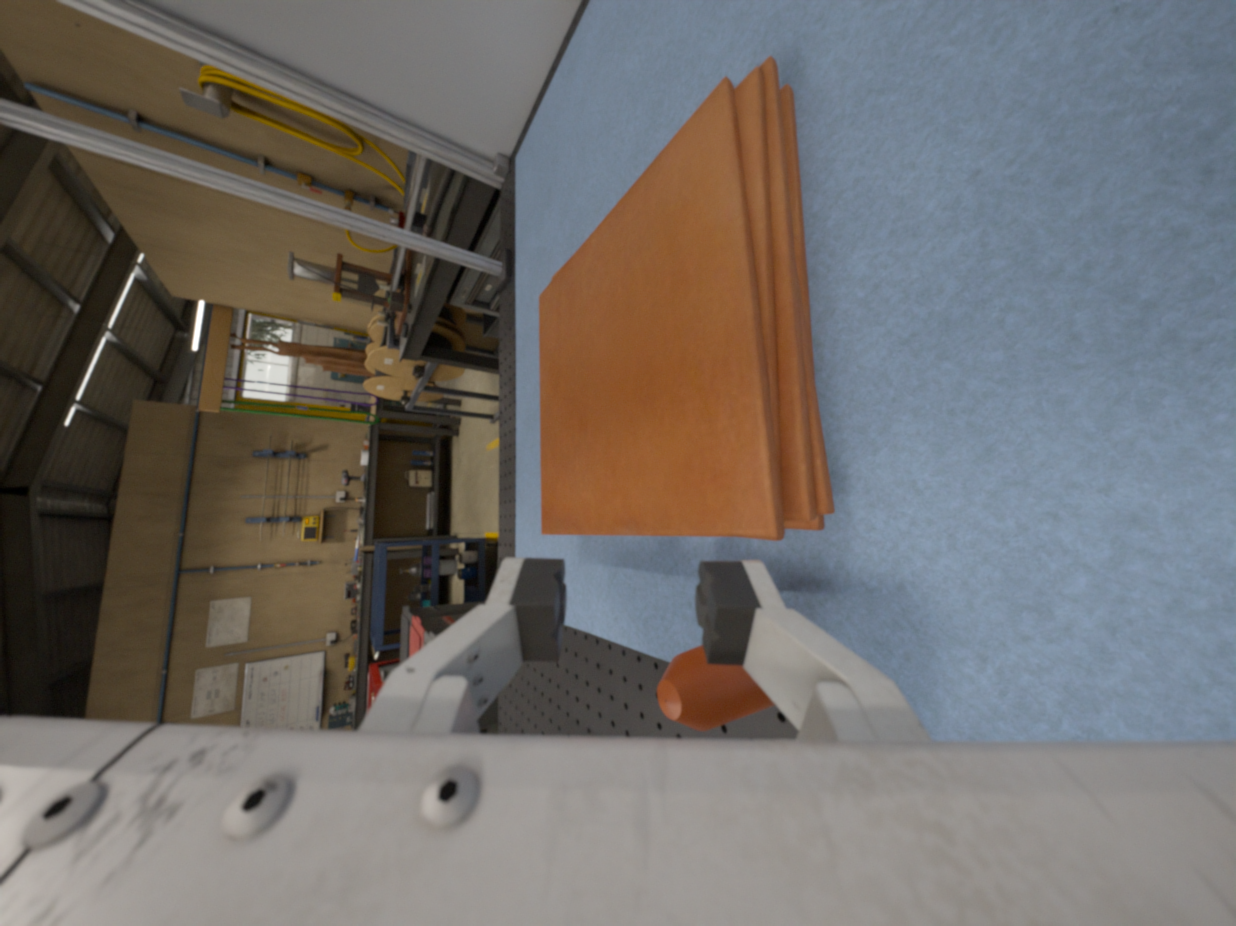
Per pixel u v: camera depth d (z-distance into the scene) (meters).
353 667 3.880
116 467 6.633
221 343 2.588
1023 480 0.167
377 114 0.707
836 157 0.242
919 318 0.202
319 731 0.052
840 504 0.229
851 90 0.237
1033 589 0.163
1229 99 0.129
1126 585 0.143
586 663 0.455
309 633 4.046
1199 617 0.129
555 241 0.589
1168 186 0.139
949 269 0.193
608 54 0.489
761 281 0.236
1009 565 0.169
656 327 0.301
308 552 4.149
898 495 0.205
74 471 5.645
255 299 2.573
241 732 0.051
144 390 6.867
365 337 8.964
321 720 3.986
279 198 0.583
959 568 0.183
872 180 0.224
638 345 0.318
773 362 0.231
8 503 4.247
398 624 4.500
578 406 0.396
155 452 3.629
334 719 3.687
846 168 0.237
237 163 1.622
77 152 1.530
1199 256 0.133
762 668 0.083
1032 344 0.167
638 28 0.436
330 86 0.667
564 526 0.406
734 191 0.245
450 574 4.550
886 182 0.218
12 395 4.353
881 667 0.207
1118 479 0.146
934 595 0.190
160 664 3.435
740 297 0.236
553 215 0.601
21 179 3.439
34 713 4.119
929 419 0.196
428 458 4.967
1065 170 0.161
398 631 3.073
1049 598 0.159
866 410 0.221
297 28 0.586
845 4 0.242
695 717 0.193
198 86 1.331
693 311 0.269
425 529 4.817
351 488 4.457
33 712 4.117
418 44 0.615
